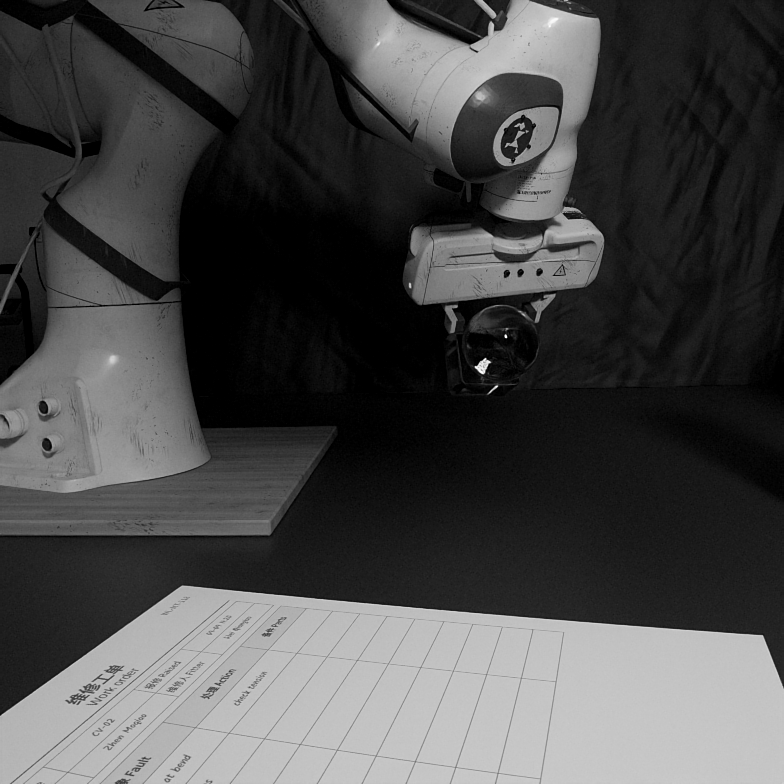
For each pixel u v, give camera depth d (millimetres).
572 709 290
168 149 600
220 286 1127
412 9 600
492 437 795
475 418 905
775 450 694
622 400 997
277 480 604
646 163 1062
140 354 616
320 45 594
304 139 1088
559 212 695
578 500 564
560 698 298
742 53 1030
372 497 590
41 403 598
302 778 254
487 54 563
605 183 1067
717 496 560
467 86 551
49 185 590
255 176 1102
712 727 273
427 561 452
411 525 520
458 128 557
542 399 1026
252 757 266
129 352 611
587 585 409
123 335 608
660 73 1041
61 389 603
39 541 507
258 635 362
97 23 567
